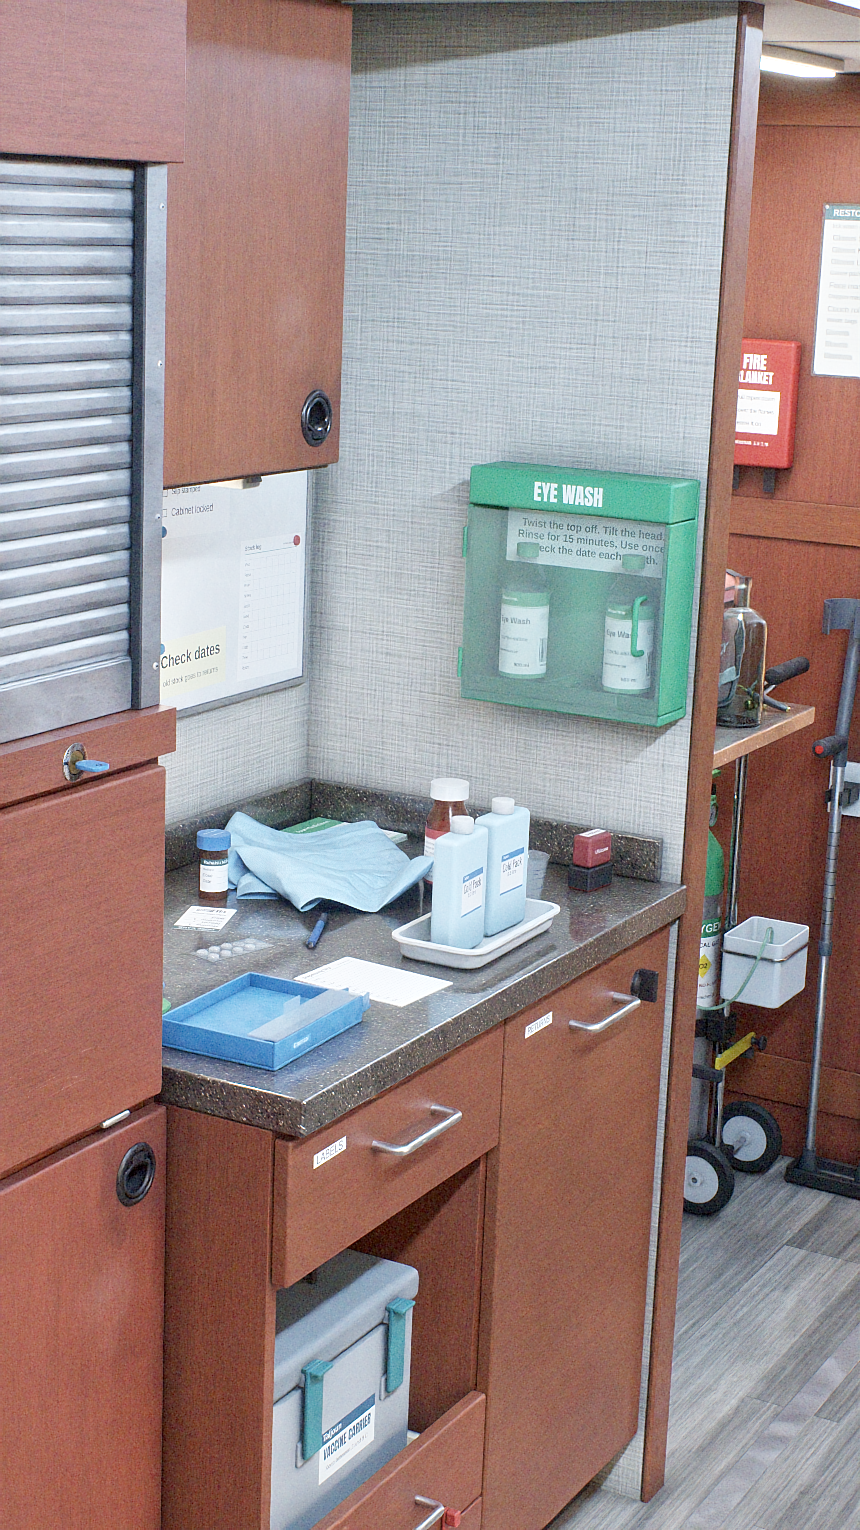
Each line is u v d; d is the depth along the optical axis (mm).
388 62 3137
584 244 3047
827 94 4186
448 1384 2870
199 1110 2392
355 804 3351
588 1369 3124
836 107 4182
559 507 3031
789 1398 3659
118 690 2266
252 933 2852
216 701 3147
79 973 2234
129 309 2204
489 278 3122
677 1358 3774
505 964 2773
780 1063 4571
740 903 4559
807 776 4444
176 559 3024
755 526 4398
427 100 3119
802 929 4329
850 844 4426
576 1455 3131
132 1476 2444
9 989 2143
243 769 3257
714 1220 4300
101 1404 2374
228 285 2494
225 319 2498
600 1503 3340
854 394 4266
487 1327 2843
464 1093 2677
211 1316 2432
